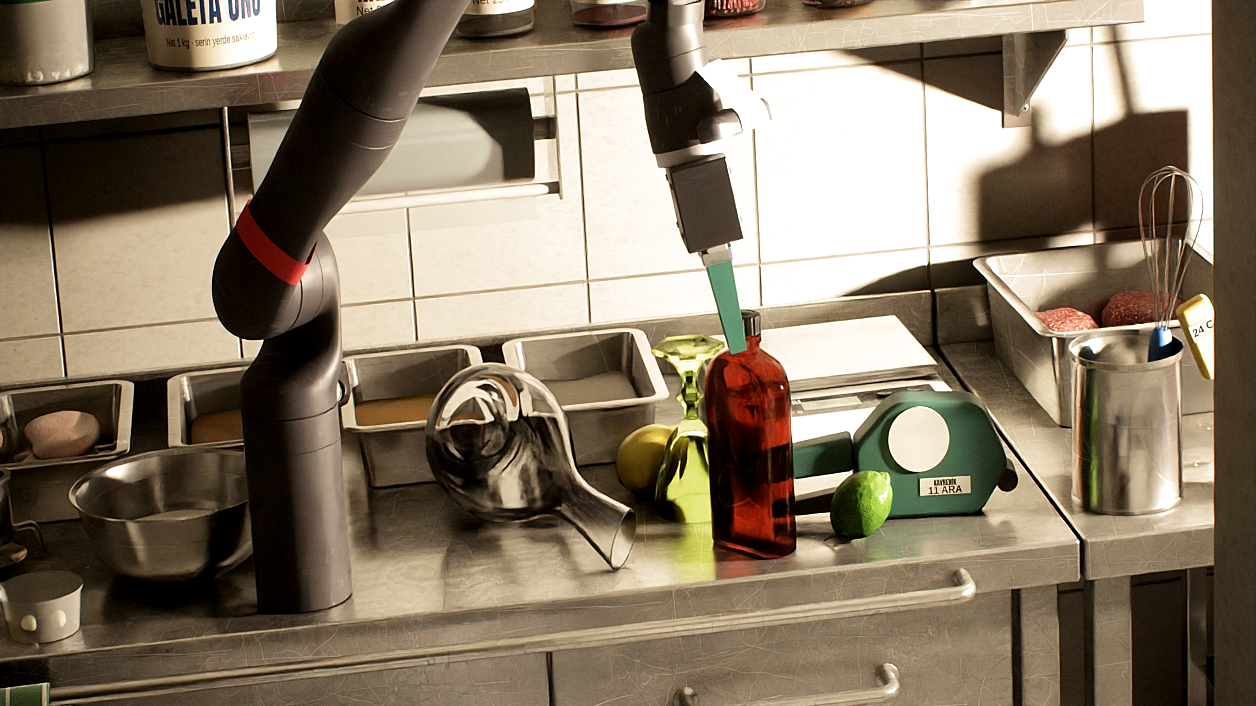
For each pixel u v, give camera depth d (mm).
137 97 3154
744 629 2900
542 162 3493
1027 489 3114
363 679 2945
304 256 2805
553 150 3267
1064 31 3299
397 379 3451
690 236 2880
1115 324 3460
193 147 3437
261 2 3197
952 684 3025
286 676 2849
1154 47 3553
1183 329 3007
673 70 2894
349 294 3502
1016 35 3512
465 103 3259
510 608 2916
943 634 3011
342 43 2711
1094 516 3030
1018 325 3390
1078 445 3045
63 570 3073
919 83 3527
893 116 3533
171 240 3460
